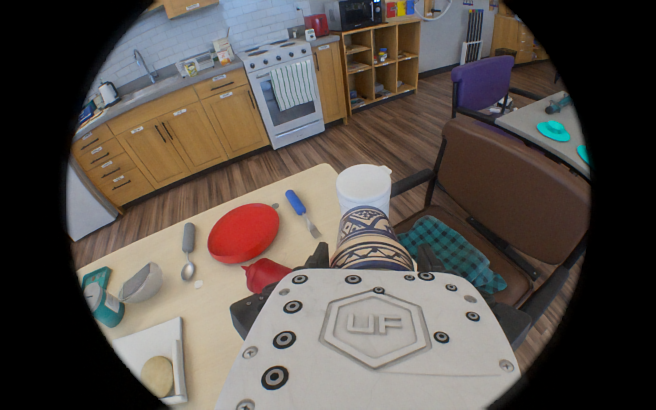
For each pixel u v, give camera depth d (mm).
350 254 179
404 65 2871
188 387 385
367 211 242
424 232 838
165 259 630
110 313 471
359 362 65
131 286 511
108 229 1932
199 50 2011
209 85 1777
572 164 696
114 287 578
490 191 693
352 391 55
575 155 701
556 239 538
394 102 2836
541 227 573
